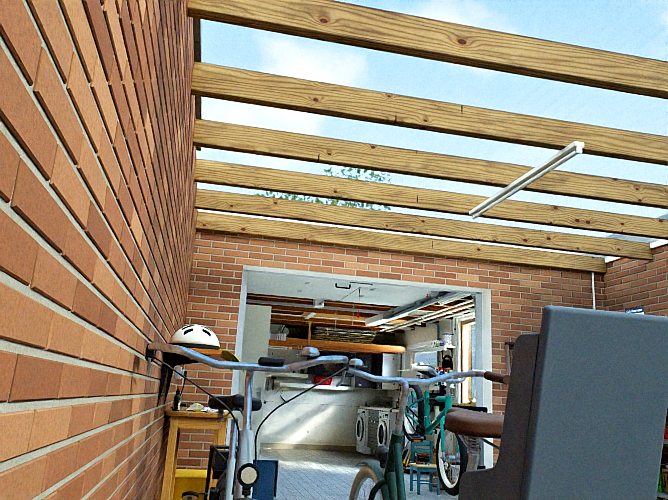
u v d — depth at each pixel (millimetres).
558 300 5794
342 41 2342
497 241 5039
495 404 5419
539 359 1021
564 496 1036
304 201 4752
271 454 10514
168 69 1779
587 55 2538
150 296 1956
